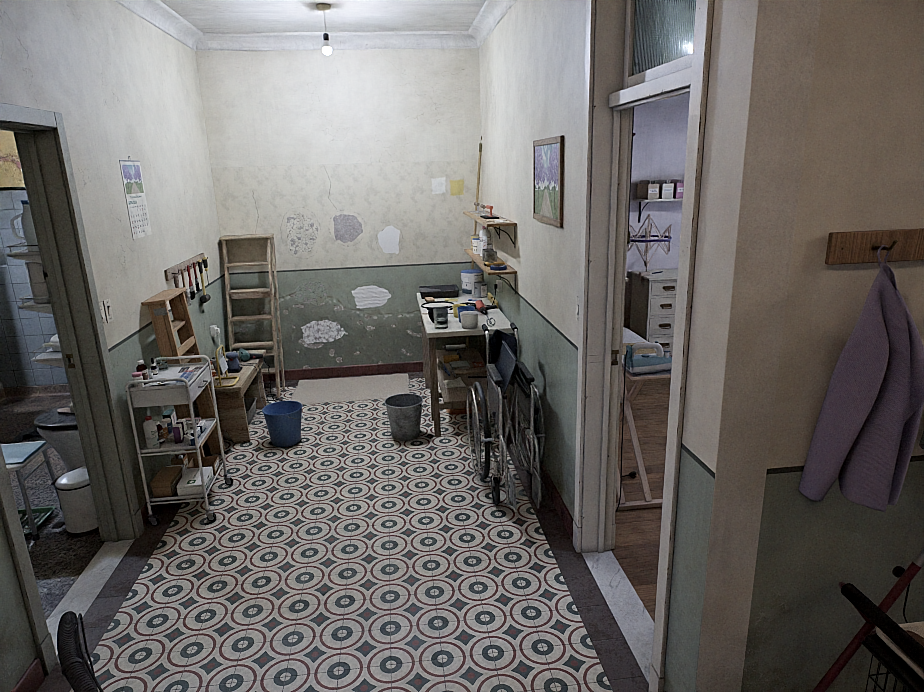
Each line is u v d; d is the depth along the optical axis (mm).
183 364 3588
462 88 5241
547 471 3669
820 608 1873
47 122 2651
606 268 2674
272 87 5067
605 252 2654
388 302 5664
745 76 1444
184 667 2425
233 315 5528
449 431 4514
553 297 3287
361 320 5679
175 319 3956
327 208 5376
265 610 2726
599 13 2392
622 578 2862
